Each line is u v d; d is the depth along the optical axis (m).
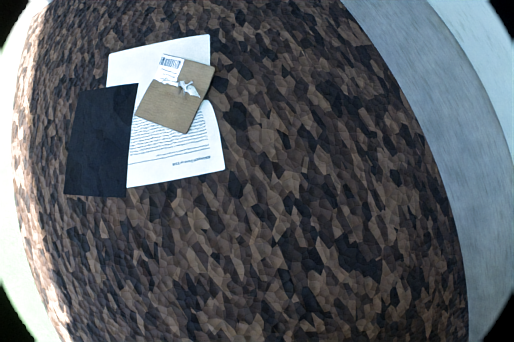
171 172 0.401
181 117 0.414
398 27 0.377
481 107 0.269
